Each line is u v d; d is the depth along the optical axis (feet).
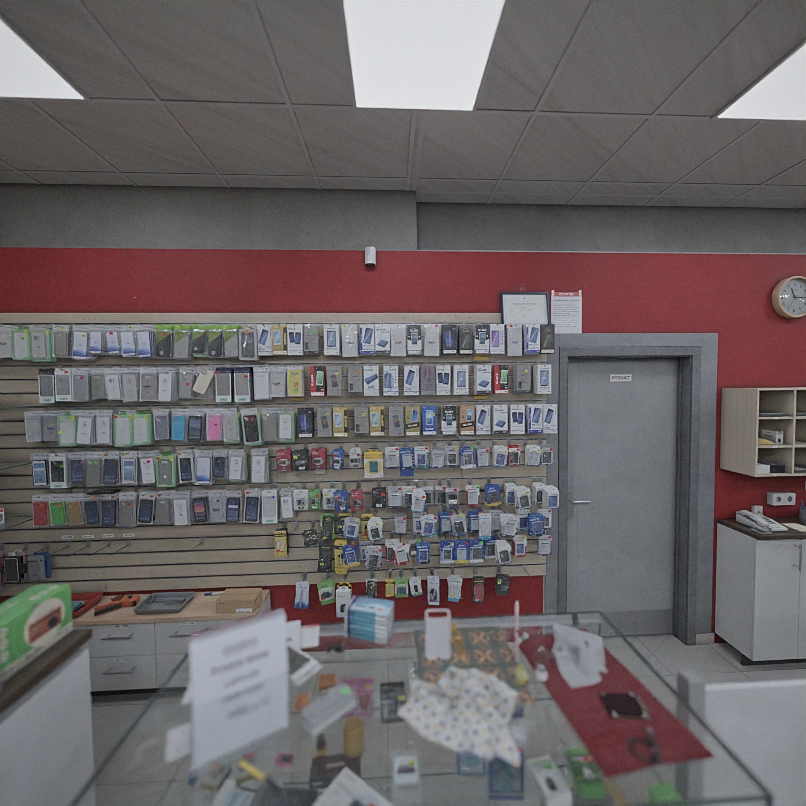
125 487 7.725
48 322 7.516
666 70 5.206
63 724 3.953
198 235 8.109
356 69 5.090
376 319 7.867
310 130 6.345
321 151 6.911
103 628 7.077
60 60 4.950
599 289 8.165
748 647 7.806
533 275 8.075
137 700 7.214
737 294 8.338
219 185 8.029
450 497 7.603
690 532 8.459
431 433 7.752
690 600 8.524
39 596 4.020
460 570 8.179
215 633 2.899
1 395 7.525
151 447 7.722
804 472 7.794
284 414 7.608
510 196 8.622
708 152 7.060
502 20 4.432
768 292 8.375
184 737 3.034
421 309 7.974
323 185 8.070
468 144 6.756
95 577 7.765
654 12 4.392
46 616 3.984
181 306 7.707
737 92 5.614
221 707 2.853
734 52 4.934
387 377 7.635
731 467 8.180
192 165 7.304
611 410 8.626
